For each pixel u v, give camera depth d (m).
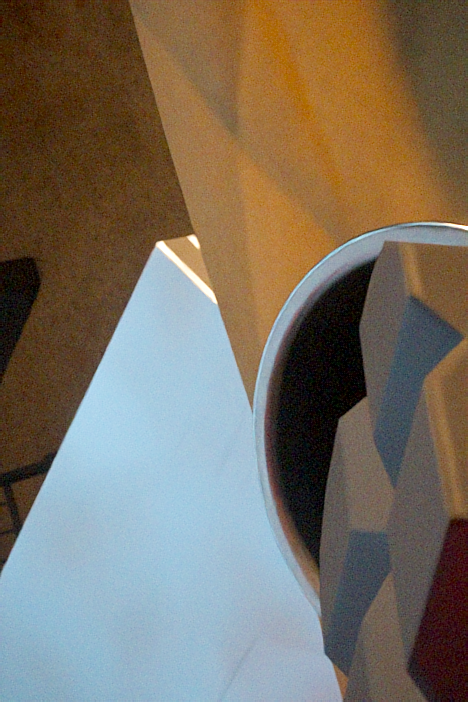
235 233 0.550
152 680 0.726
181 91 0.560
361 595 0.072
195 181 0.570
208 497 0.689
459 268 0.067
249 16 0.517
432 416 0.060
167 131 0.581
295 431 0.380
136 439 0.708
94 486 0.728
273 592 0.676
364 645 0.067
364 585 0.072
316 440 0.386
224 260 0.565
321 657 0.666
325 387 0.385
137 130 1.814
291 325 0.366
